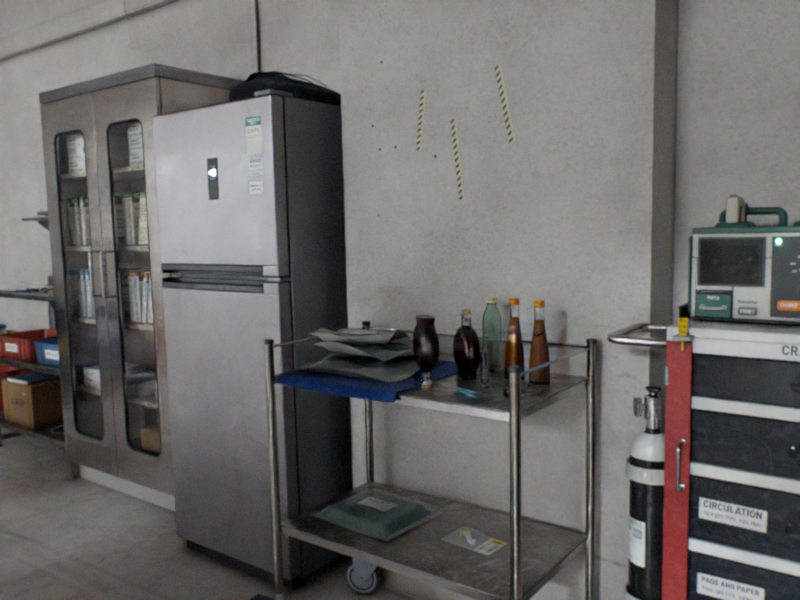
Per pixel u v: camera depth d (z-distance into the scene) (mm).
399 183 2251
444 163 2144
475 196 2091
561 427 2000
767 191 1810
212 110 2375
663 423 1959
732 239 1519
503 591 1621
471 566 1744
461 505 2125
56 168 3358
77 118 3206
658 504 1672
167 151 2541
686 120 1909
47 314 4478
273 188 2239
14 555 2757
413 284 2258
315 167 2378
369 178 2322
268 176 2246
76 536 2917
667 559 1567
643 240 1811
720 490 1499
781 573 1445
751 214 1679
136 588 2480
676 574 1558
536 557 1783
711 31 1851
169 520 3058
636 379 1858
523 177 1993
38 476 3653
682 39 1895
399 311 2302
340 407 2537
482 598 1625
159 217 2608
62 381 3521
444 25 2097
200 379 2558
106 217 3145
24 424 4024
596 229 1882
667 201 1893
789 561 1435
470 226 2112
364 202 2344
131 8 3567
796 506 1415
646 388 1699
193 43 3384
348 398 2570
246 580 2519
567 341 1963
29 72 4316
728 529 1497
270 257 2278
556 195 1940
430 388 1766
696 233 1564
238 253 2368
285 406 2319
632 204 1819
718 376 1479
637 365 1852
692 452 1526
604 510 1947
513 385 1505
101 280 3143
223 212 2392
